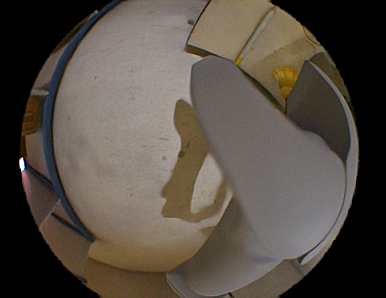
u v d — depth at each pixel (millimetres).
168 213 281
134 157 207
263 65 126
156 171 232
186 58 172
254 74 178
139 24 83
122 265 397
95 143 166
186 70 184
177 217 298
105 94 144
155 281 435
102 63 108
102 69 116
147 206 252
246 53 114
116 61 123
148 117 194
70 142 132
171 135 220
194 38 109
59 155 115
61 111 90
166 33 127
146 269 514
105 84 136
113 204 218
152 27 104
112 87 145
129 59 133
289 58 55
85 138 152
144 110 187
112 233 244
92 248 230
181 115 213
